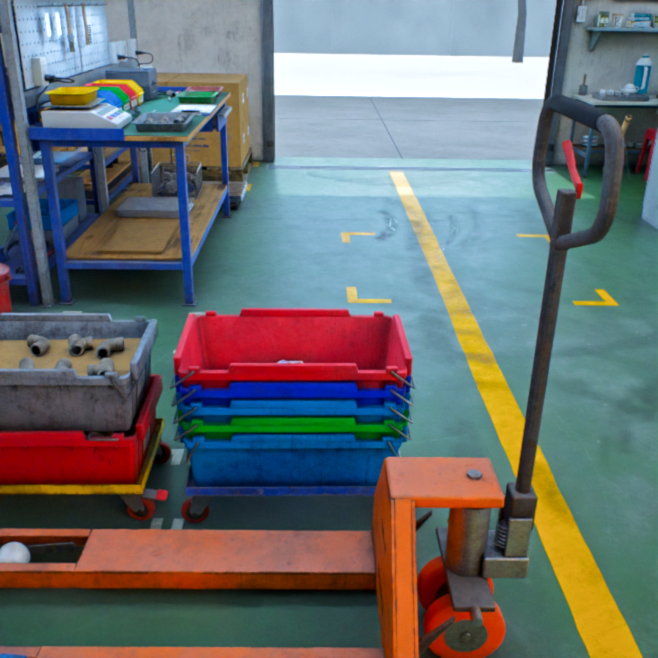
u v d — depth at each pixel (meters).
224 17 6.381
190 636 1.744
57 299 3.667
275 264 4.200
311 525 2.119
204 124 3.945
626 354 3.187
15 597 1.848
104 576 1.824
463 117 9.691
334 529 2.104
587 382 2.945
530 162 7.004
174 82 5.642
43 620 1.782
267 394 1.909
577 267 4.230
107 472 2.039
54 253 3.881
